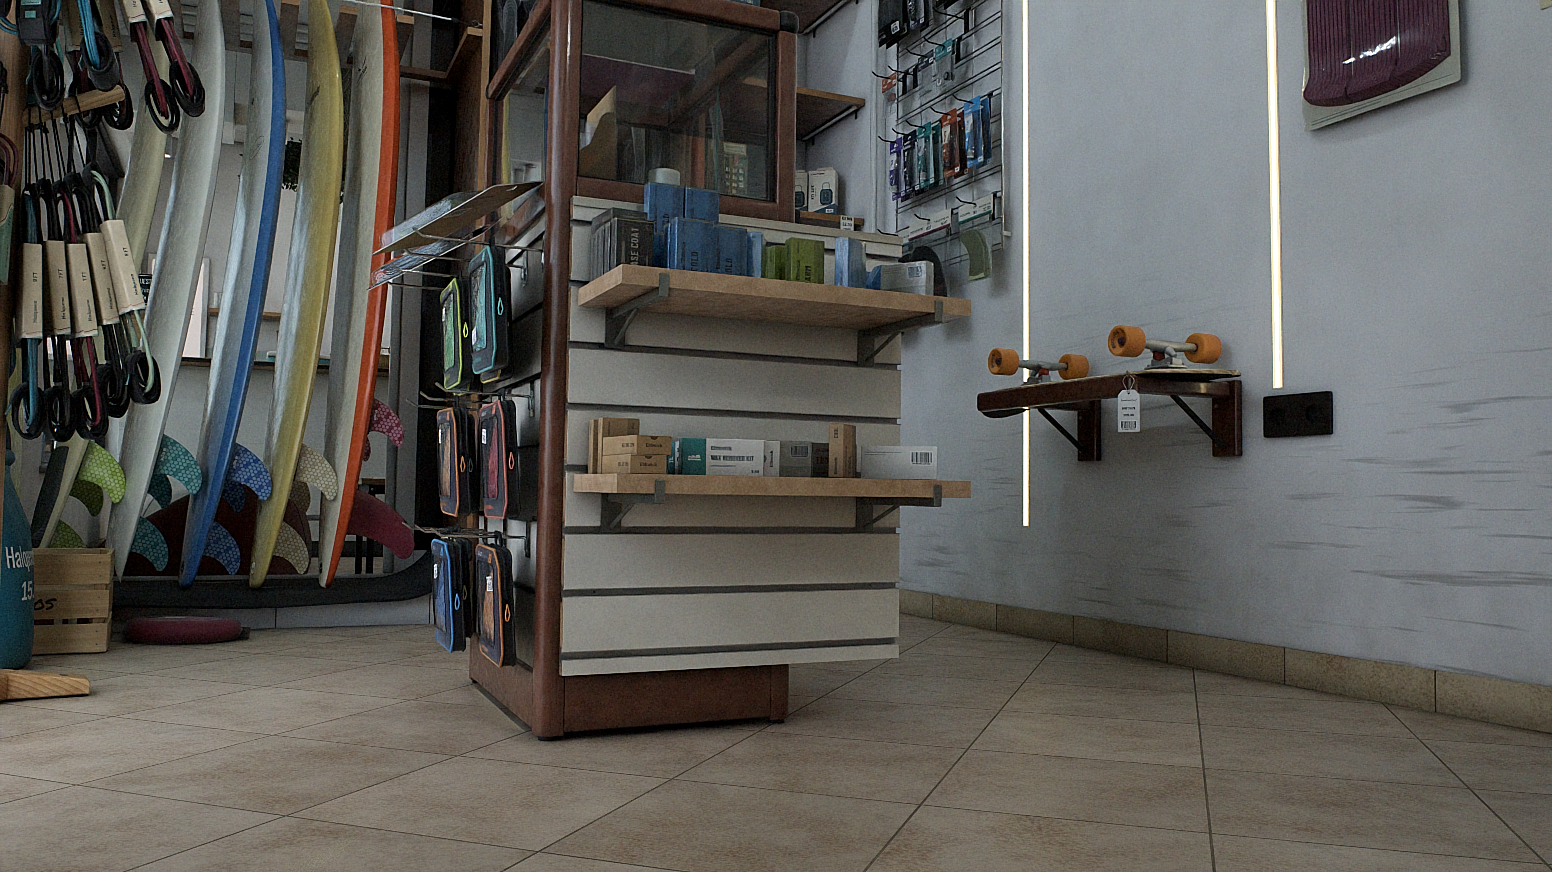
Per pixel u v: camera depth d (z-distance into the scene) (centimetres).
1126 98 279.8
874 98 385.9
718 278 157.4
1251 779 150.7
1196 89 258.7
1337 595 220.1
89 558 248.5
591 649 170.1
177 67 209.2
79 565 247.6
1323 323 225.4
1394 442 210.2
